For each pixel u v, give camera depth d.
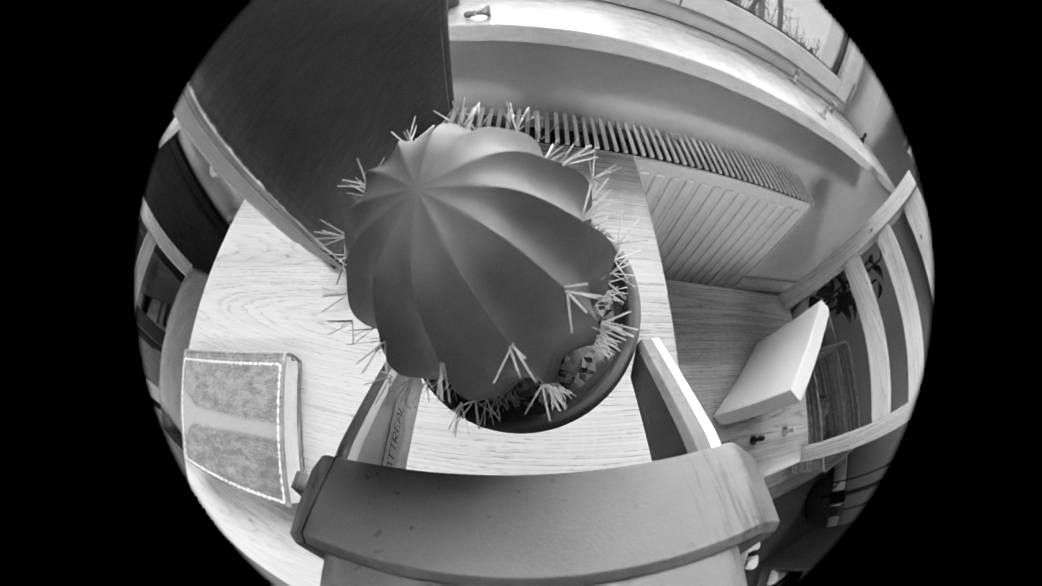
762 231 0.658
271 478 0.154
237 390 0.183
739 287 1.162
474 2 0.352
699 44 0.363
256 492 0.142
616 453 0.232
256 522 0.144
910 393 0.182
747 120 0.534
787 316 0.601
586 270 0.053
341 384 0.235
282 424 0.181
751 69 0.361
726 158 0.589
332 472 0.051
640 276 0.315
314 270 0.283
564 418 0.108
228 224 0.813
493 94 0.546
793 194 0.540
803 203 0.556
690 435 0.071
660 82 0.500
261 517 0.150
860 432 0.294
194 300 0.360
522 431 0.109
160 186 0.361
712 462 0.052
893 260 0.292
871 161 0.354
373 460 0.074
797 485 0.766
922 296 0.433
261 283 0.268
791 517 0.691
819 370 1.004
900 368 0.534
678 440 0.074
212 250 0.724
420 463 0.214
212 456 0.140
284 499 0.148
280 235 0.299
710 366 0.531
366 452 0.072
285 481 0.157
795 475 0.790
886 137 0.378
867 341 0.353
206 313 0.237
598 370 0.126
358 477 0.051
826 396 0.925
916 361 0.189
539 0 0.379
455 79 0.512
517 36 0.300
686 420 0.076
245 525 0.134
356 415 0.081
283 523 0.156
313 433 0.209
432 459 0.217
